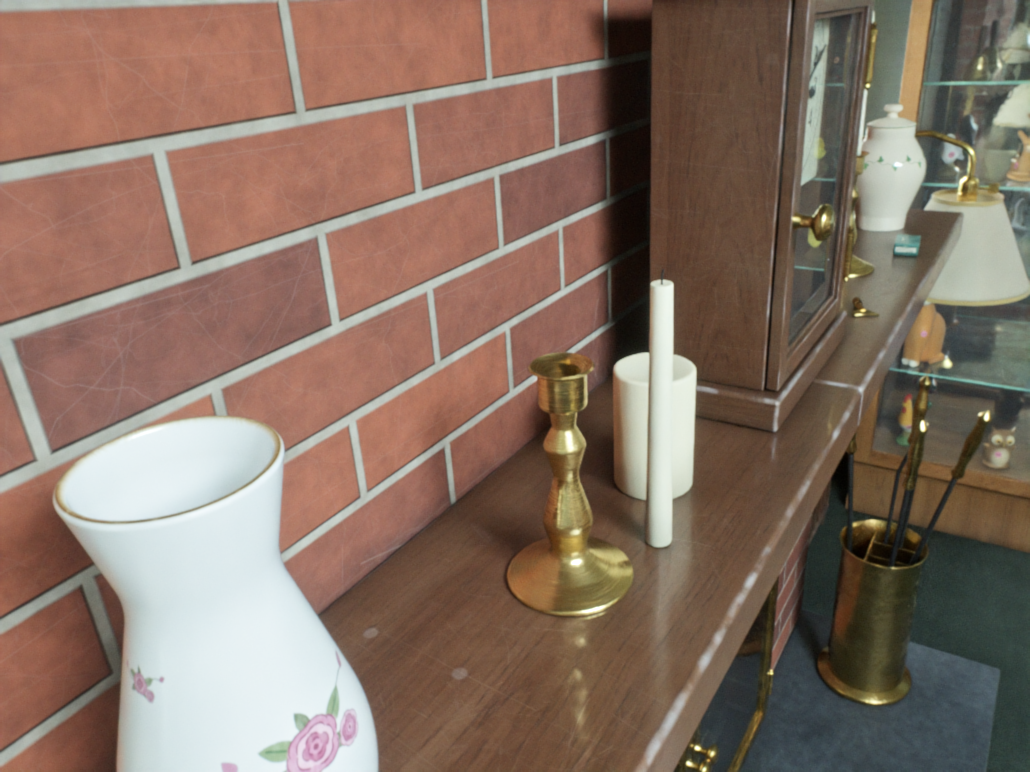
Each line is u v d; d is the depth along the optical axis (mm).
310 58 493
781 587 1712
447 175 624
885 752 1595
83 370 409
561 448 549
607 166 842
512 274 727
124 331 424
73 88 380
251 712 304
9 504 390
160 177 425
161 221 430
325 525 580
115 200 407
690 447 686
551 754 463
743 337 779
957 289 1555
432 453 673
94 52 385
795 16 650
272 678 309
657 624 555
